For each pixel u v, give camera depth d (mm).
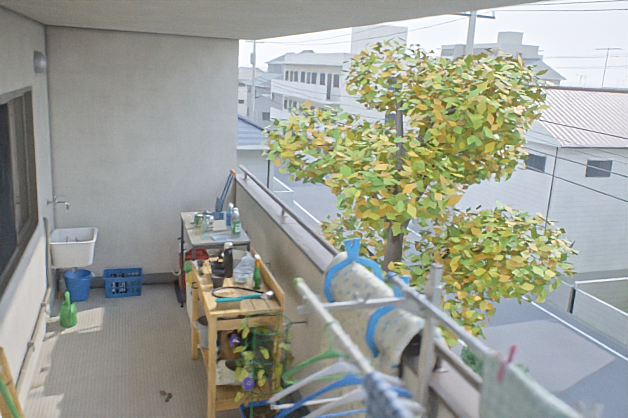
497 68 10383
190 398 3931
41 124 4737
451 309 10343
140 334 4803
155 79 5429
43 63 4435
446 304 10361
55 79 5152
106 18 3746
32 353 4066
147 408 3790
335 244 13506
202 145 5719
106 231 5609
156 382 4102
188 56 5478
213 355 3486
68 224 5479
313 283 3527
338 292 2991
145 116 5478
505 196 25973
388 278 2144
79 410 3726
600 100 26115
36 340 4255
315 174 11701
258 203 4873
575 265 24320
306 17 2821
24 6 3162
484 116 9428
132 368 4269
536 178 24026
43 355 4378
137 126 5475
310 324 3601
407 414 1260
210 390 3534
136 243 5732
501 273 10267
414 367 2272
